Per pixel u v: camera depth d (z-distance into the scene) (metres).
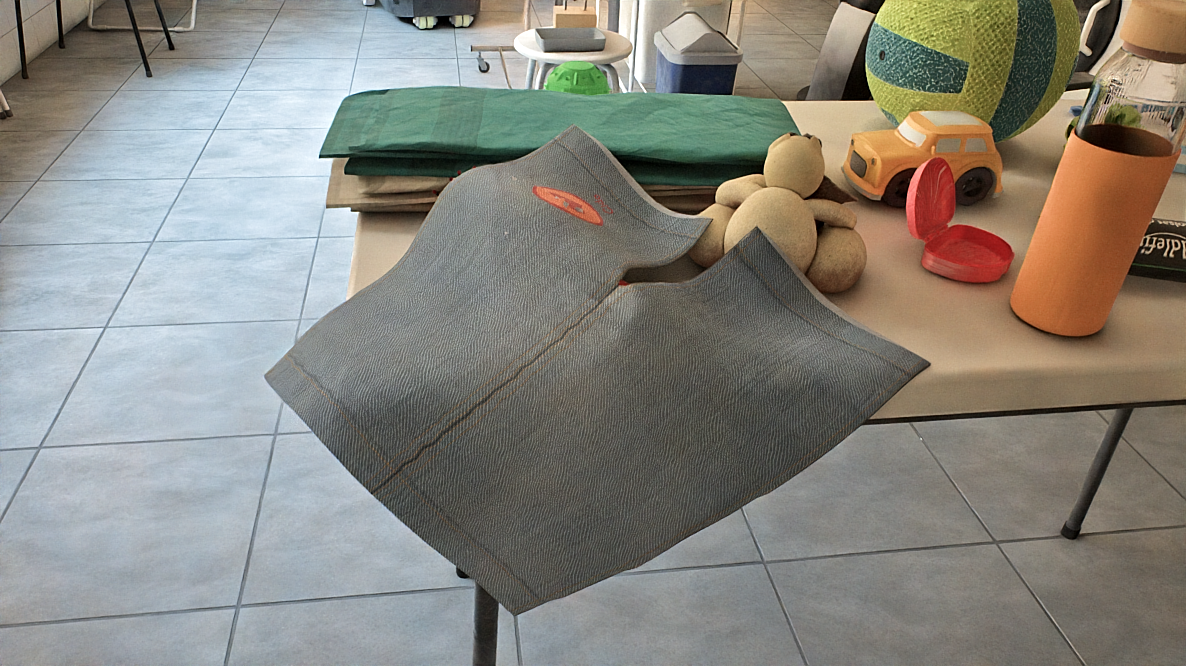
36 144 2.787
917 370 0.626
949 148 0.839
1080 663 1.318
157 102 3.152
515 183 0.706
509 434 0.581
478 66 3.583
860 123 1.062
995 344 0.662
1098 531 1.552
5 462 1.579
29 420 1.677
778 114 0.873
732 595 1.398
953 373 0.631
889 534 1.525
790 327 0.661
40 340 1.897
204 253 2.248
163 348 1.893
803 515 1.555
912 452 1.711
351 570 1.407
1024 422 1.806
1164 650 1.344
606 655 1.294
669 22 2.918
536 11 4.494
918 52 0.901
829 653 1.314
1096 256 0.633
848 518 1.553
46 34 3.622
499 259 0.650
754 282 0.680
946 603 1.403
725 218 0.729
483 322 0.620
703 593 1.399
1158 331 0.688
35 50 3.516
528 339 0.605
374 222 0.787
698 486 0.608
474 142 0.778
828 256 0.695
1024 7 0.864
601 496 0.612
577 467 0.602
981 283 0.741
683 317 0.626
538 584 0.642
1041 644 1.344
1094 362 0.648
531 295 0.628
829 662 1.301
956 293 0.725
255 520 1.489
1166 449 1.752
